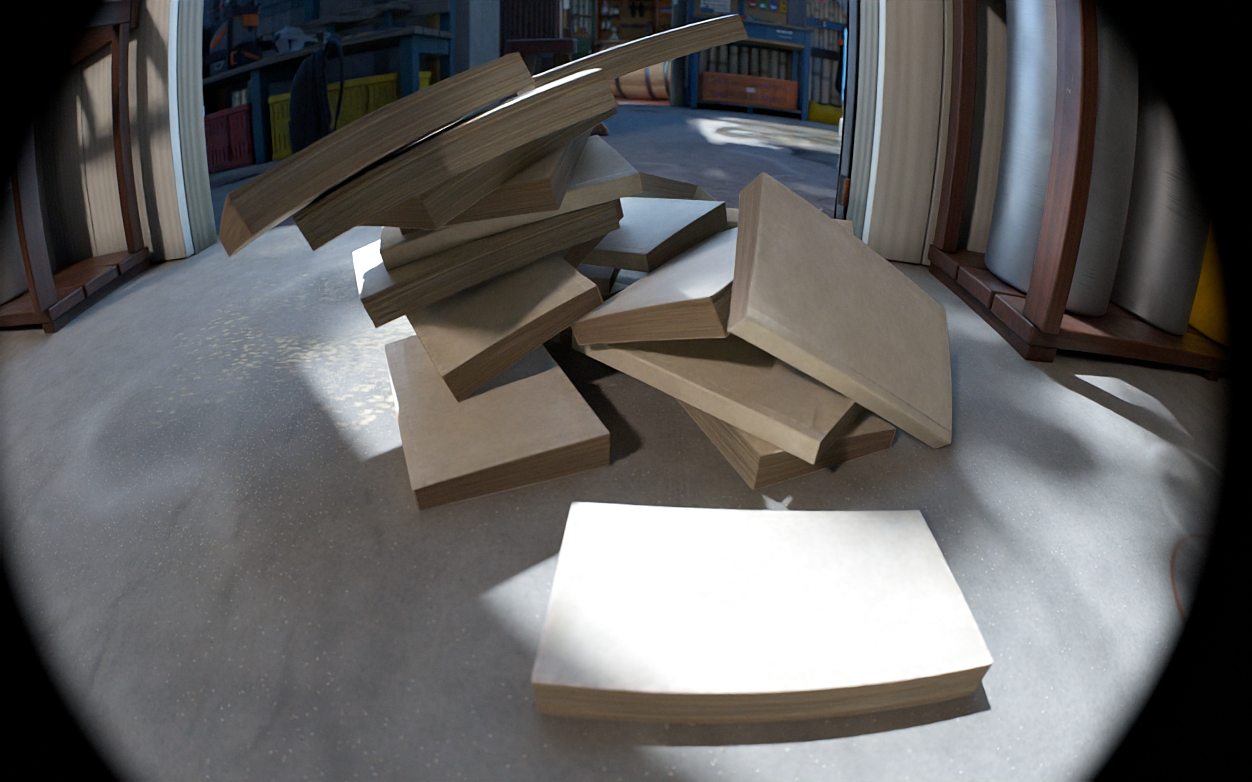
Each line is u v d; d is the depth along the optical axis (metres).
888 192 0.628
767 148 1.751
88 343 0.462
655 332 0.314
